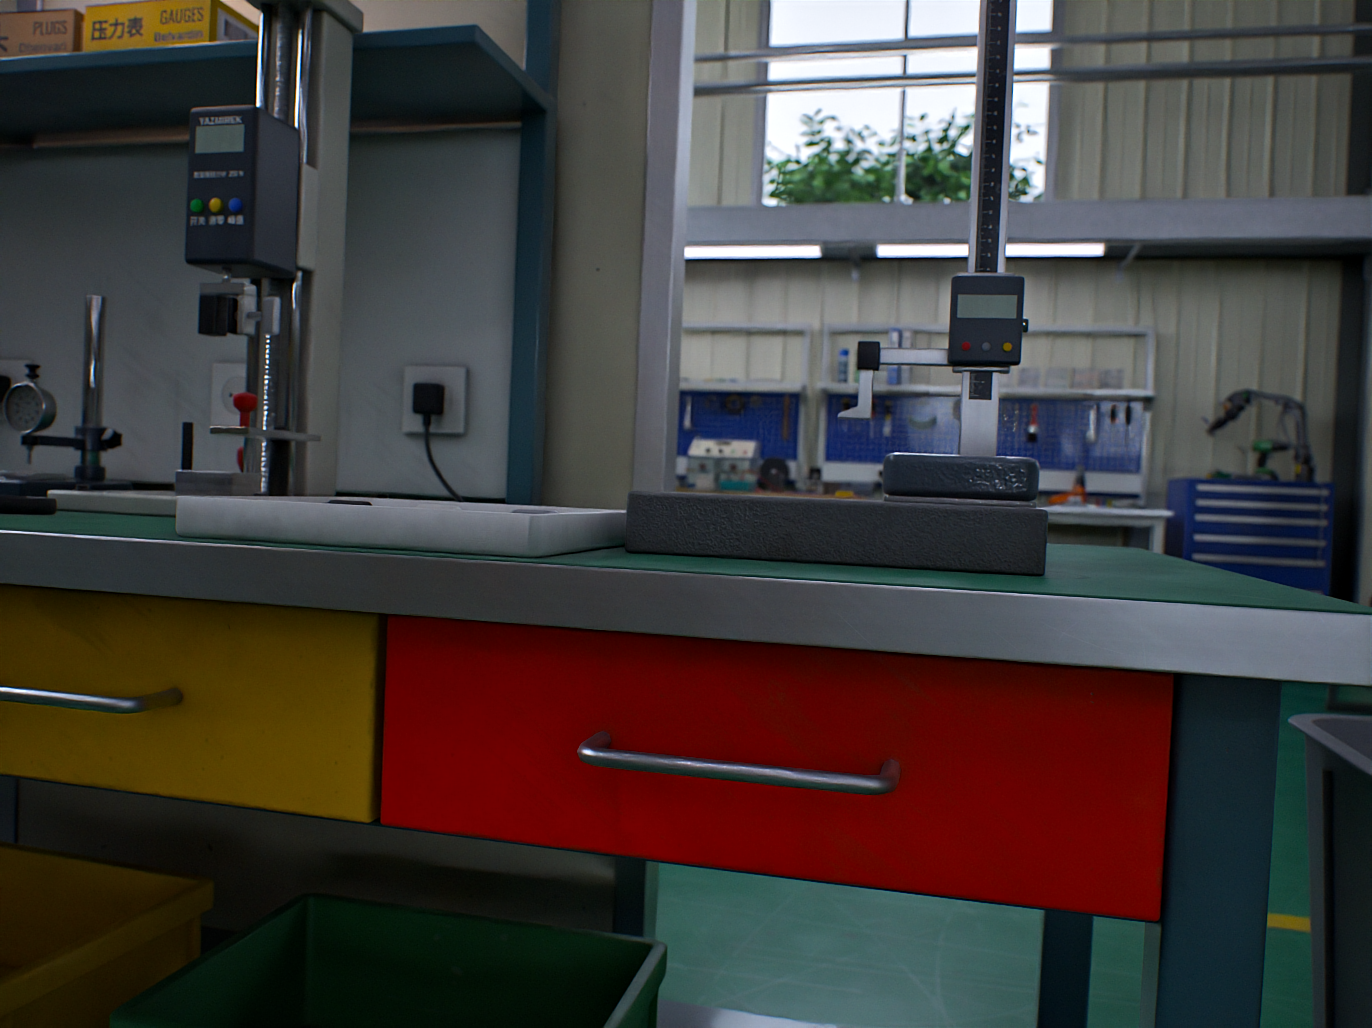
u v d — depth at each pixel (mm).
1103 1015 1740
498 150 1330
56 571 652
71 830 1538
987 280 752
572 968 1089
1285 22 5954
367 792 641
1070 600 517
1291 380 5976
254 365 1057
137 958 1086
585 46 1342
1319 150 5925
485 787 623
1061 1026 1125
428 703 631
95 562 645
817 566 643
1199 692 543
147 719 676
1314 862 1035
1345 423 5866
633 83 1328
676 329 1346
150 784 676
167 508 903
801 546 669
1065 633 518
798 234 5970
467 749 625
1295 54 5942
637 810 602
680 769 552
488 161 1333
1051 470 6224
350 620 642
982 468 727
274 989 1095
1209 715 542
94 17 1275
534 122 1300
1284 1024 1730
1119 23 6156
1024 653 522
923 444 6390
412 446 1363
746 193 6655
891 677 569
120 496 914
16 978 935
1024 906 574
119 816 1518
